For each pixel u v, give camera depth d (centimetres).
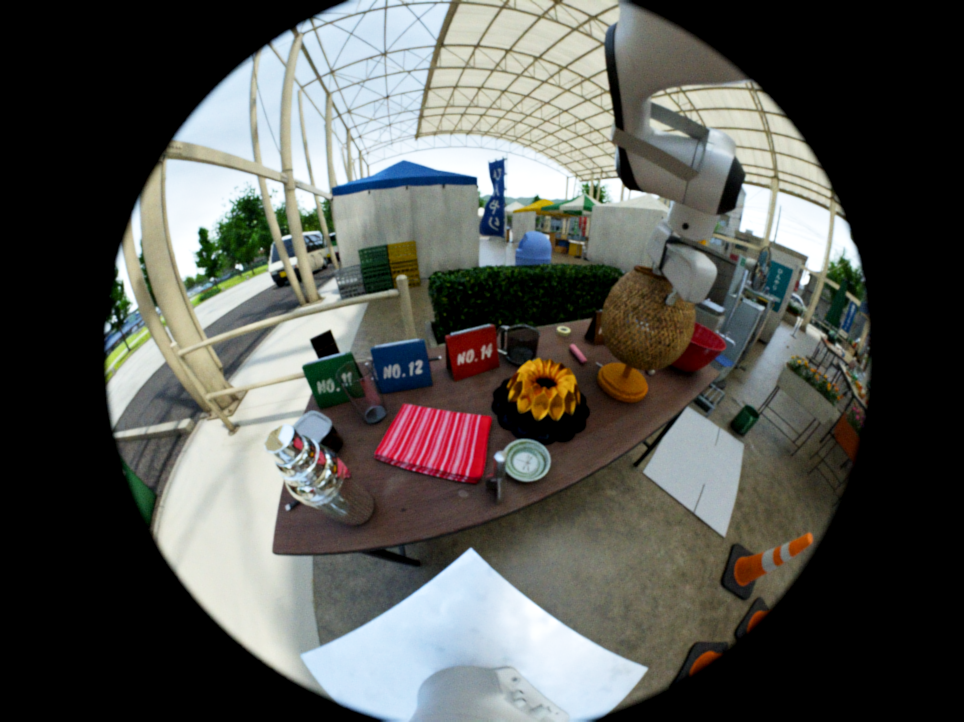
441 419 48.6
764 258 85.2
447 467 37.6
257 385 97.8
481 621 17.7
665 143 13.8
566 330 86.0
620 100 9.7
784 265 156.5
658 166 16.0
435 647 13.6
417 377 57.8
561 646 13.3
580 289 154.1
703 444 101.5
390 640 13.4
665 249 30.1
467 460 39.6
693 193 15.3
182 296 73.0
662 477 89.9
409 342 54.3
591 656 10.8
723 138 10.1
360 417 48.9
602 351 75.2
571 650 12.4
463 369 61.5
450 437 44.4
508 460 39.7
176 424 76.2
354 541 24.9
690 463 92.8
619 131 13.9
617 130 13.9
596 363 68.8
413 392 57.6
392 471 37.6
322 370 47.8
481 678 8.7
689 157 12.7
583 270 148.8
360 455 39.8
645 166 17.1
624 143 15.4
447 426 46.9
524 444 42.4
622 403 52.7
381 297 106.7
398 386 57.1
